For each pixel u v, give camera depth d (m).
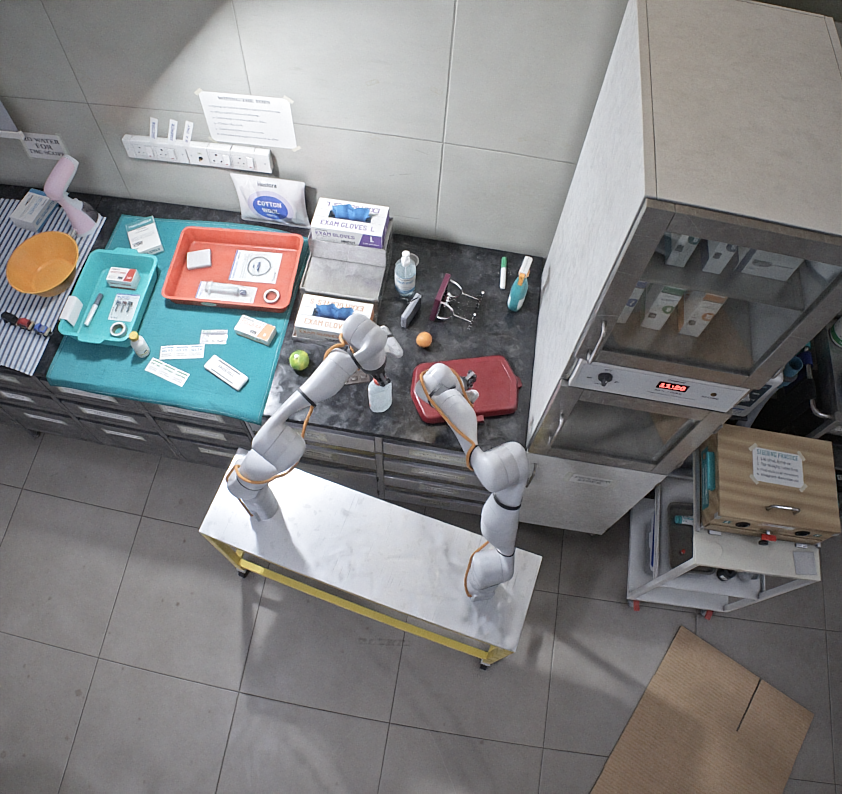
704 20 1.295
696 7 1.316
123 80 1.932
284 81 1.863
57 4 1.708
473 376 1.900
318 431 2.171
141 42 1.796
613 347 1.462
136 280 2.242
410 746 2.392
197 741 2.364
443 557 2.058
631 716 2.456
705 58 1.235
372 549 2.061
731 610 2.492
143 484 2.809
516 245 2.352
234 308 2.224
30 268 2.249
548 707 2.470
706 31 1.278
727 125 1.148
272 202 2.270
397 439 2.059
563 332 1.684
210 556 2.685
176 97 1.970
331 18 1.654
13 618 2.525
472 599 1.969
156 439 2.555
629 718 2.456
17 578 2.598
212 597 2.611
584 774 2.361
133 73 1.903
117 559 2.659
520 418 2.092
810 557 1.973
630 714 2.463
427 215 2.292
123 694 2.424
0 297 2.228
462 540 2.084
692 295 1.466
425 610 1.983
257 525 2.080
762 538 1.928
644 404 1.640
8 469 2.809
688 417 1.660
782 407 2.331
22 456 2.839
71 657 2.473
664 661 2.549
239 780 2.311
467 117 1.882
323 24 1.674
